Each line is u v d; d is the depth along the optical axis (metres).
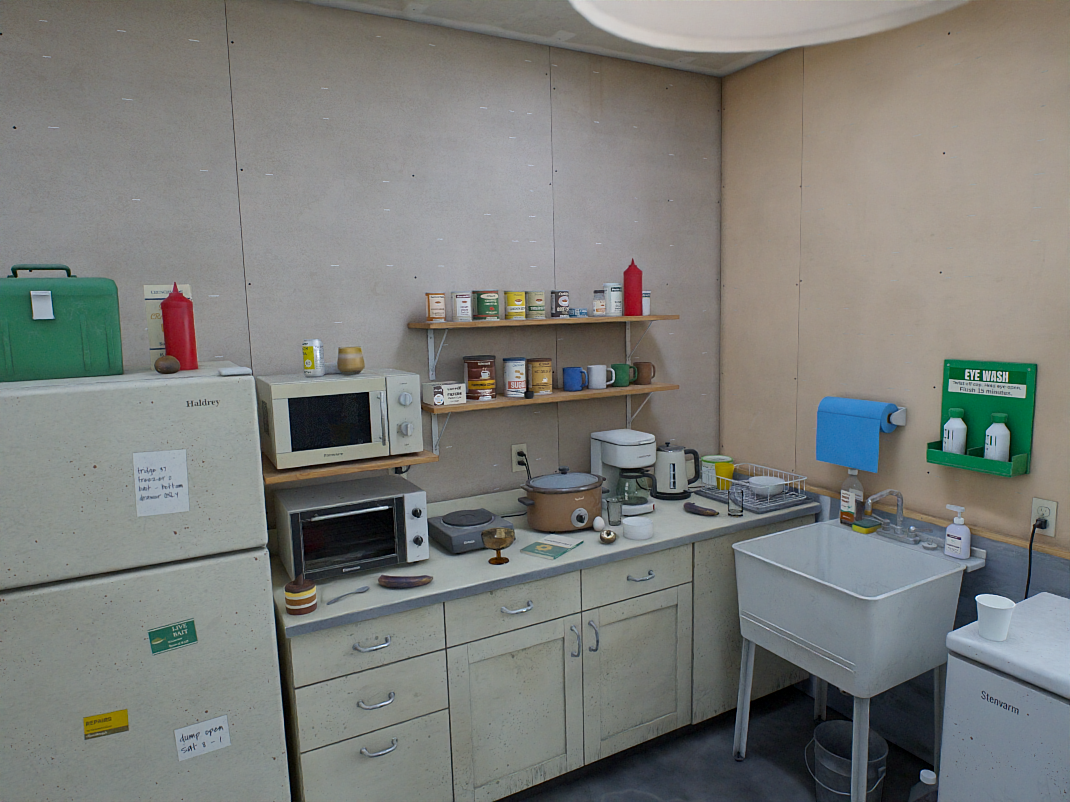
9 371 1.641
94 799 1.598
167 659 1.646
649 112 3.046
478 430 2.808
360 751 2.037
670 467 2.988
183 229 2.224
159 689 1.644
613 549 2.404
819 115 2.774
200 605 1.669
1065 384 2.089
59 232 2.064
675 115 3.115
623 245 3.053
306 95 2.360
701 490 3.063
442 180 2.624
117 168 2.118
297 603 1.930
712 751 2.687
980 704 1.765
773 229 3.034
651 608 2.529
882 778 2.286
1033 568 2.186
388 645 2.008
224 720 1.723
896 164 2.506
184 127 2.194
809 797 2.413
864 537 2.597
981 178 2.251
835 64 2.687
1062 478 2.118
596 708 2.454
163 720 1.655
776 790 2.455
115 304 1.745
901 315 2.543
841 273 2.752
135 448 1.567
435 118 2.586
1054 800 1.623
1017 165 2.152
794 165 2.904
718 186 3.279
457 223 2.672
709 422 3.408
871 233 2.620
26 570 1.489
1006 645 1.749
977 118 2.244
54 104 2.023
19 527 1.475
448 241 2.662
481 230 2.722
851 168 2.670
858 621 2.070
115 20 2.073
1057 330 2.096
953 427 2.324
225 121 2.249
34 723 1.525
